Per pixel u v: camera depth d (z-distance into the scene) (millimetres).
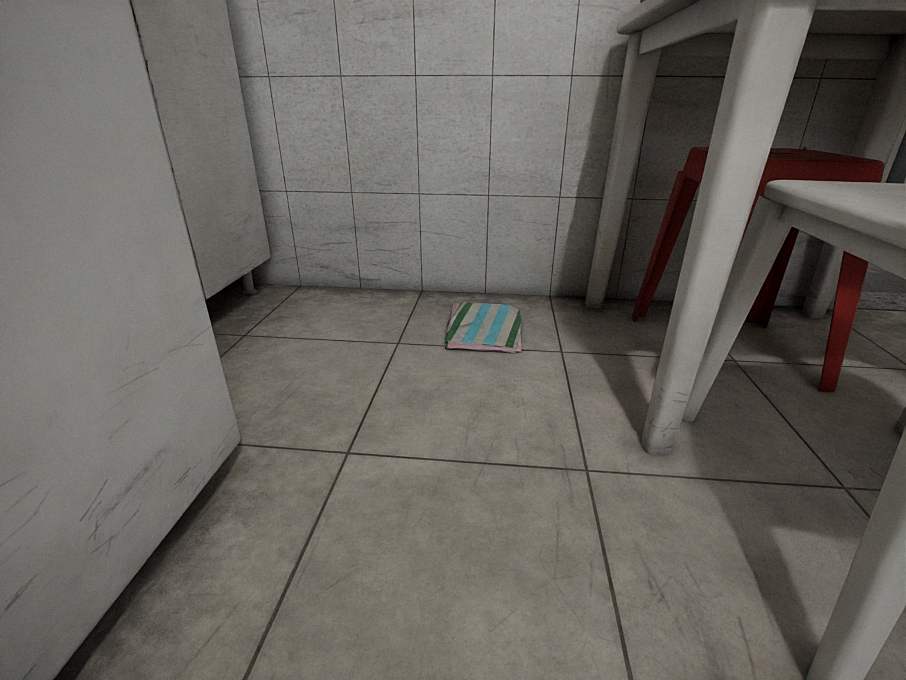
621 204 1175
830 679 436
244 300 1378
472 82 1178
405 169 1293
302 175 1329
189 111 1015
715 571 582
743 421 860
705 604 543
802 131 1151
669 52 1036
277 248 1440
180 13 968
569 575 578
